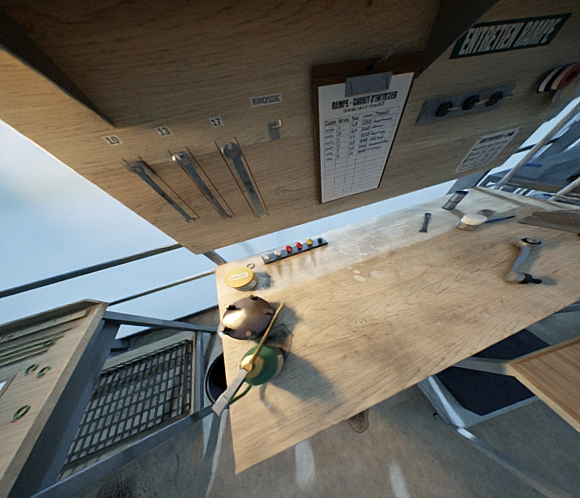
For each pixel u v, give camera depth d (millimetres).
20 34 157
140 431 681
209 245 490
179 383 830
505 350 722
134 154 269
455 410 665
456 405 675
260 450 256
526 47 343
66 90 175
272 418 281
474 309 371
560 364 297
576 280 389
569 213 509
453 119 426
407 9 242
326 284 479
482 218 529
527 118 517
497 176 780
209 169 325
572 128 955
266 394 306
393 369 309
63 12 164
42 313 523
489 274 432
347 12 226
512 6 281
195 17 191
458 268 459
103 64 195
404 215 695
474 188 789
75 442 714
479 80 366
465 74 345
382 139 387
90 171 267
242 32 210
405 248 546
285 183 409
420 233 593
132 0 171
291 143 338
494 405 605
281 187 414
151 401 789
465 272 446
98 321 543
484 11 221
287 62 244
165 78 218
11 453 311
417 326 360
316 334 376
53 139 227
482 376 669
